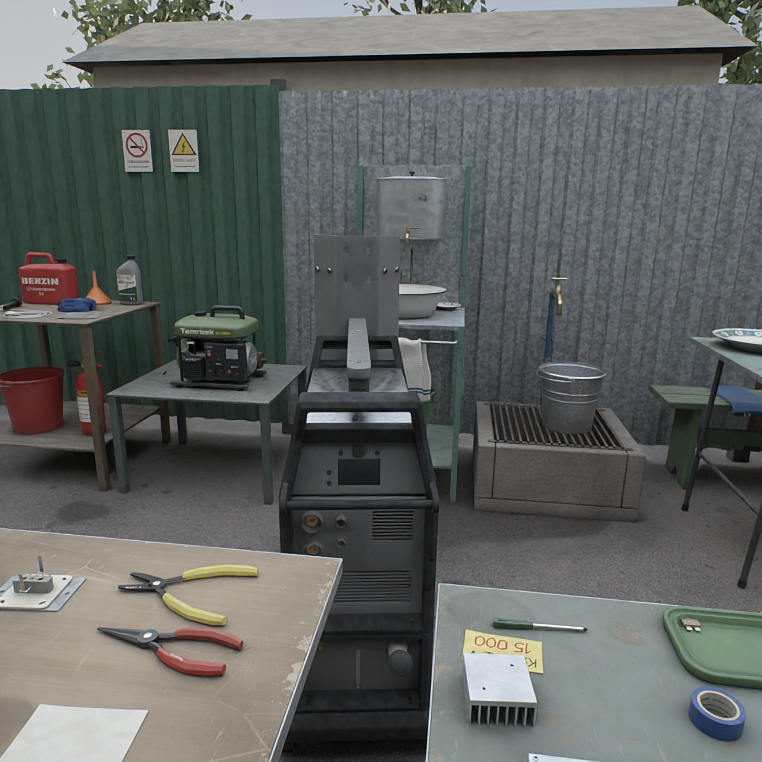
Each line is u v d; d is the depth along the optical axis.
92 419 2.581
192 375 2.586
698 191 2.766
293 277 3.122
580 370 2.695
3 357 3.491
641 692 0.605
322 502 1.141
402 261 2.862
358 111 2.865
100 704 0.545
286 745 1.367
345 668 1.349
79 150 3.103
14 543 0.804
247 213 3.075
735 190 2.736
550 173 2.817
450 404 3.189
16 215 3.247
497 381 3.135
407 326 2.423
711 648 0.664
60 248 3.281
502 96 2.759
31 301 2.949
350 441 1.201
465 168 2.712
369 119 2.867
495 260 2.970
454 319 2.537
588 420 2.552
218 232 3.116
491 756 0.531
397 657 1.257
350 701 1.347
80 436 2.771
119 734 0.513
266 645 0.621
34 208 3.241
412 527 1.256
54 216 3.237
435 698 0.594
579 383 2.467
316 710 1.332
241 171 3.017
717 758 0.532
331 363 1.711
